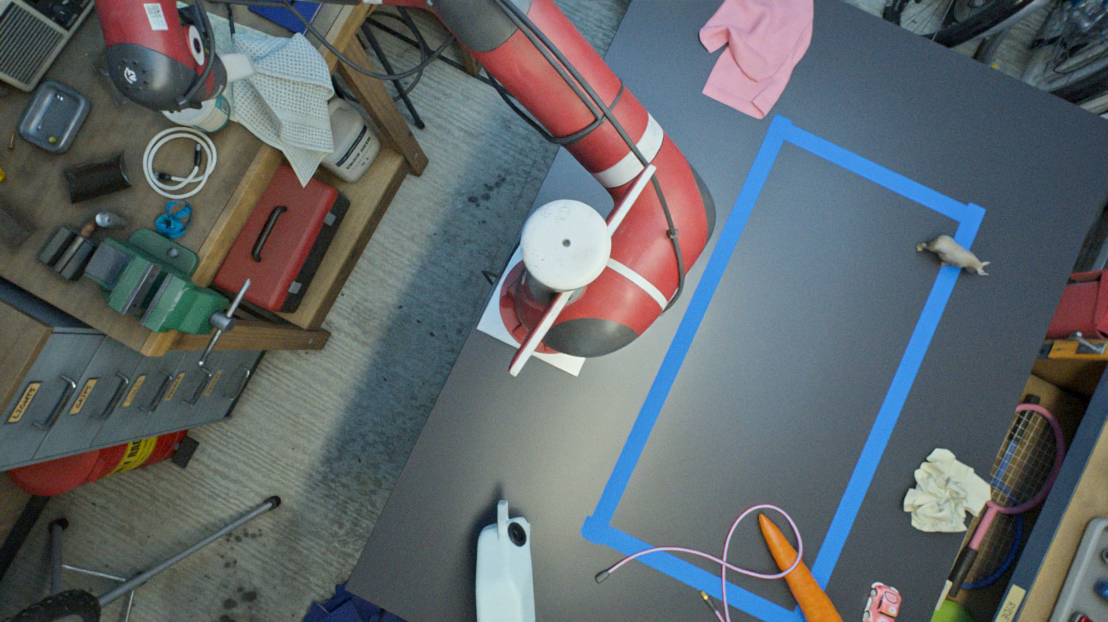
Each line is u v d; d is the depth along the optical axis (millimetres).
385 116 1507
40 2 1000
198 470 1905
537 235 475
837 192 1119
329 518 1892
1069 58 1950
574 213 477
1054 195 1119
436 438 1079
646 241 705
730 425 1081
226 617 1865
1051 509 1044
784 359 1092
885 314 1099
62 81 1083
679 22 1148
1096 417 1051
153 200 1064
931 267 1107
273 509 1861
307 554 1882
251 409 1921
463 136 2001
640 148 662
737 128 1130
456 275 1960
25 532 1869
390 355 1937
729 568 1059
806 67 1140
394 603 1054
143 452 1720
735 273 1106
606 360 1091
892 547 1063
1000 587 1373
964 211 1116
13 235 1059
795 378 1089
